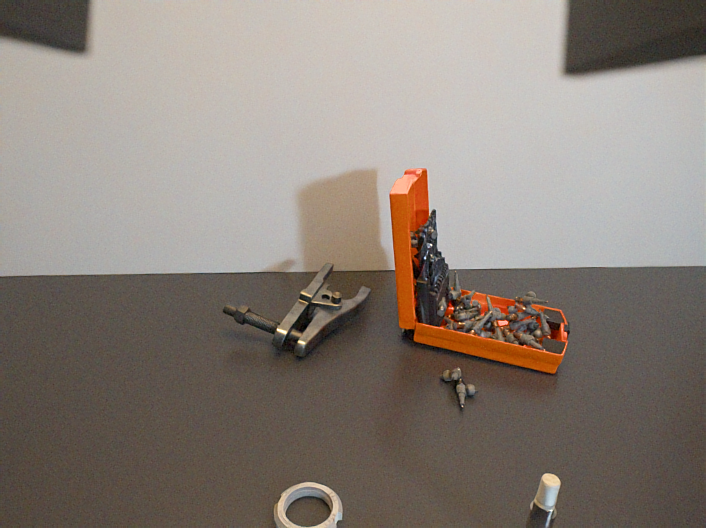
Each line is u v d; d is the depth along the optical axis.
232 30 0.749
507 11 0.781
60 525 0.462
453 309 0.782
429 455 0.553
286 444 0.558
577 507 0.502
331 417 0.598
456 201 0.900
